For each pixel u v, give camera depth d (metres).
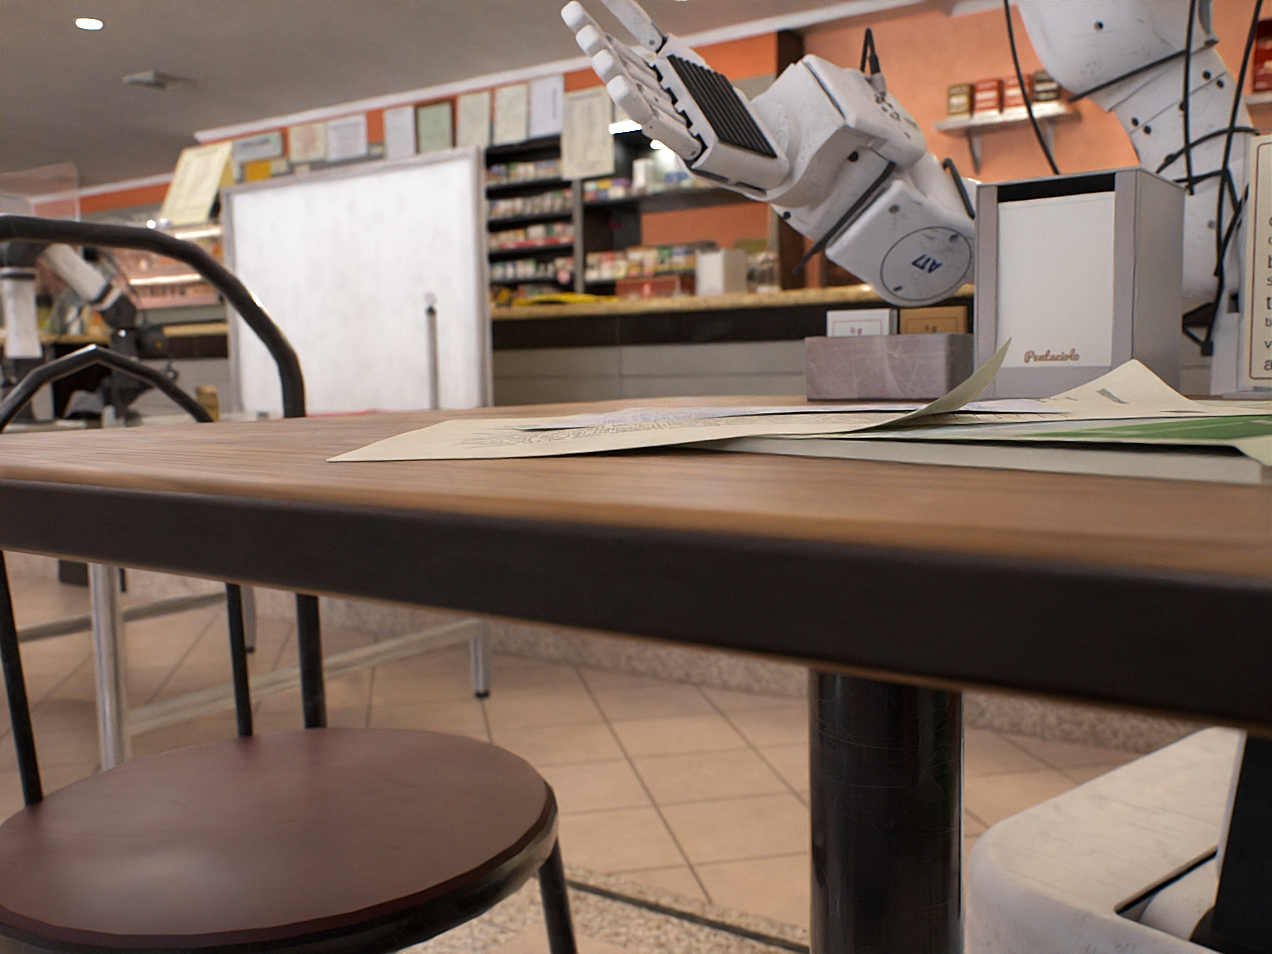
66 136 7.750
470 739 0.995
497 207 6.557
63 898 0.704
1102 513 0.200
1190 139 0.946
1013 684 0.184
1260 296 0.720
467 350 3.261
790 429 0.367
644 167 5.974
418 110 6.696
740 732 2.927
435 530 0.255
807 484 0.258
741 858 2.181
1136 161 4.929
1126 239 0.682
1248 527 0.181
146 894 0.704
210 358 4.462
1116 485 0.244
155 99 6.755
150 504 0.318
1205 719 0.169
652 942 1.581
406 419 0.658
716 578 0.214
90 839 0.789
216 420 2.997
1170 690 0.170
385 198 3.402
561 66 6.099
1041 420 0.382
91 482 0.338
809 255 0.843
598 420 0.557
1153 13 0.931
